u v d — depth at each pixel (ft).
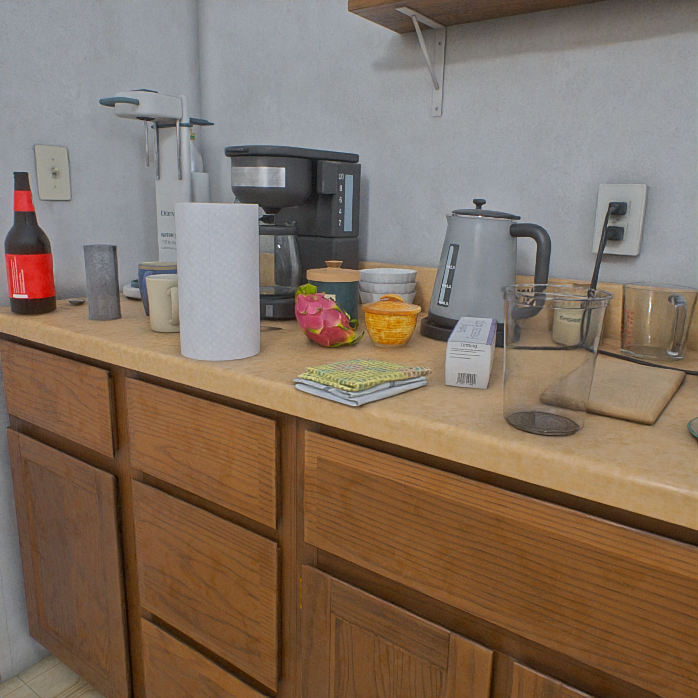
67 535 4.182
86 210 4.817
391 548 2.488
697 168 3.374
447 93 4.147
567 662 2.190
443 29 4.072
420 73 4.237
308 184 4.046
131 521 3.754
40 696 4.726
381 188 4.580
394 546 2.477
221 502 3.113
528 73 3.814
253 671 3.189
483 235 3.418
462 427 2.182
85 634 4.281
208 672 3.434
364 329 3.830
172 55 5.233
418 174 4.380
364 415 2.393
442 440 2.202
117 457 3.721
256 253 3.051
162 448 3.310
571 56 3.652
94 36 4.657
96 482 3.786
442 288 3.567
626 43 3.471
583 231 3.784
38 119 4.416
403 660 2.584
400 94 4.354
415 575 2.442
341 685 2.836
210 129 5.523
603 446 2.036
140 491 3.527
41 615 4.641
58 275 4.713
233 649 3.247
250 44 5.080
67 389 3.797
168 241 5.005
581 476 1.924
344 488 2.582
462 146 4.150
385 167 4.529
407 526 2.421
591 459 1.929
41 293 4.039
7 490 4.646
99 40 4.693
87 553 4.059
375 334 3.329
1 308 4.269
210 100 5.460
